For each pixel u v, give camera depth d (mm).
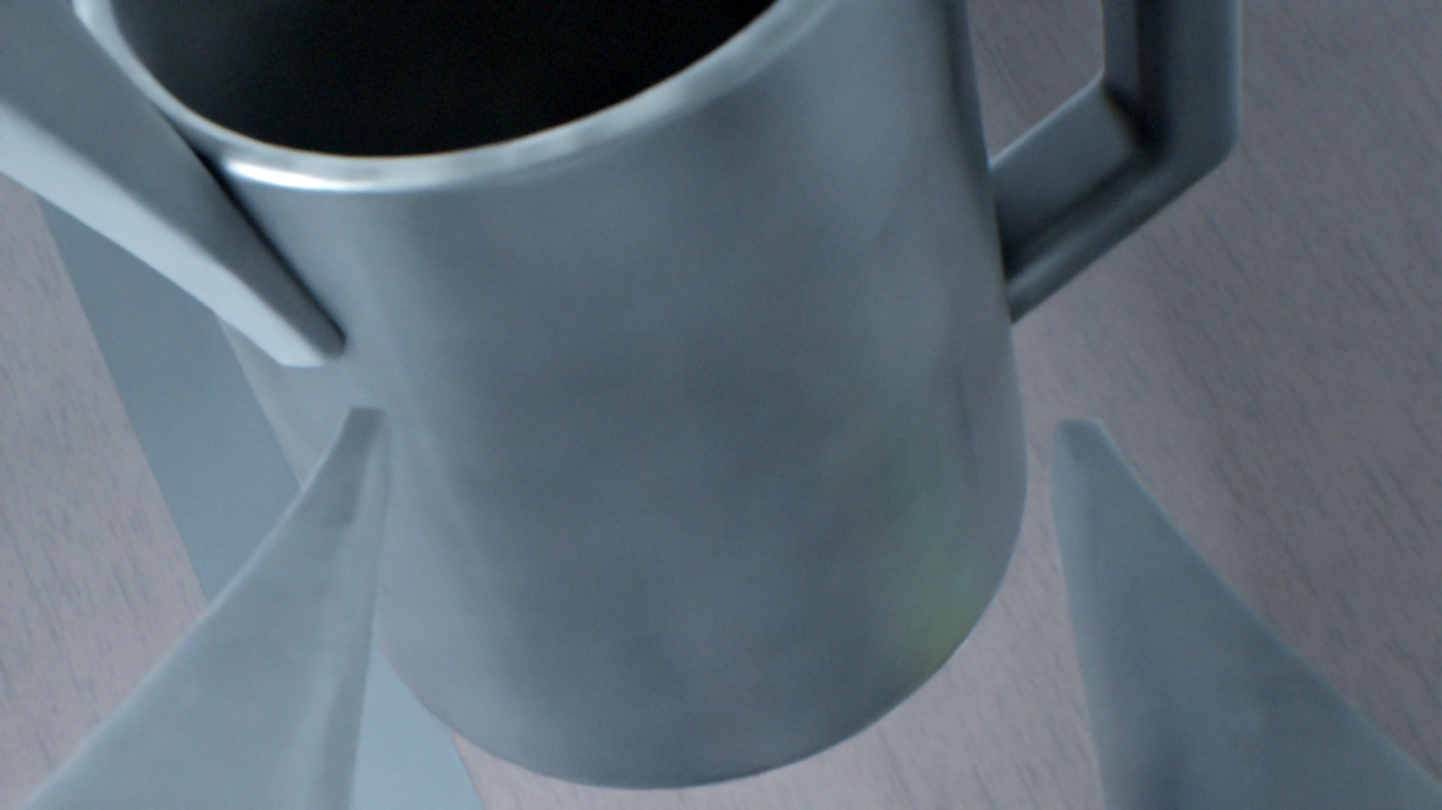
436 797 550
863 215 249
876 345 262
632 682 292
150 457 582
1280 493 561
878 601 290
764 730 300
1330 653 548
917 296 263
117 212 241
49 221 604
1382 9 600
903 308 262
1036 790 542
